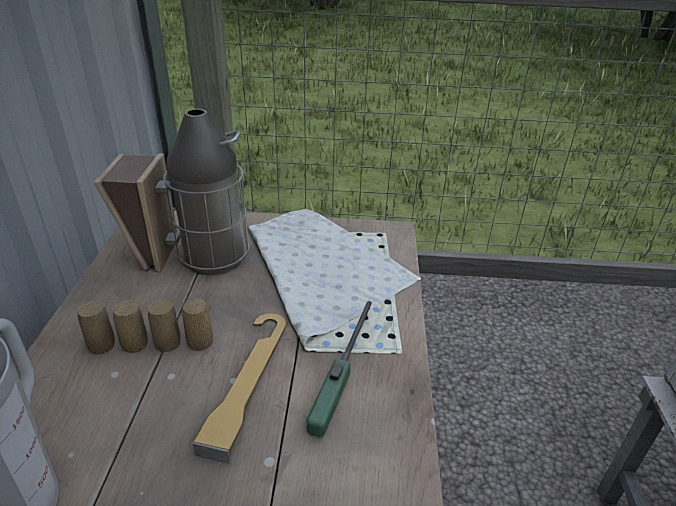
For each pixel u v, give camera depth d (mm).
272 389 702
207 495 582
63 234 1099
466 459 1529
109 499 575
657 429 1249
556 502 1432
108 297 841
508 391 1735
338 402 689
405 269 921
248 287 871
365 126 3417
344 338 780
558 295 2141
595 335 1960
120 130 1331
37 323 1027
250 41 5004
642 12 5778
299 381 715
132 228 851
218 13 1600
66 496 576
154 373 719
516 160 3126
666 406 1161
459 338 1926
